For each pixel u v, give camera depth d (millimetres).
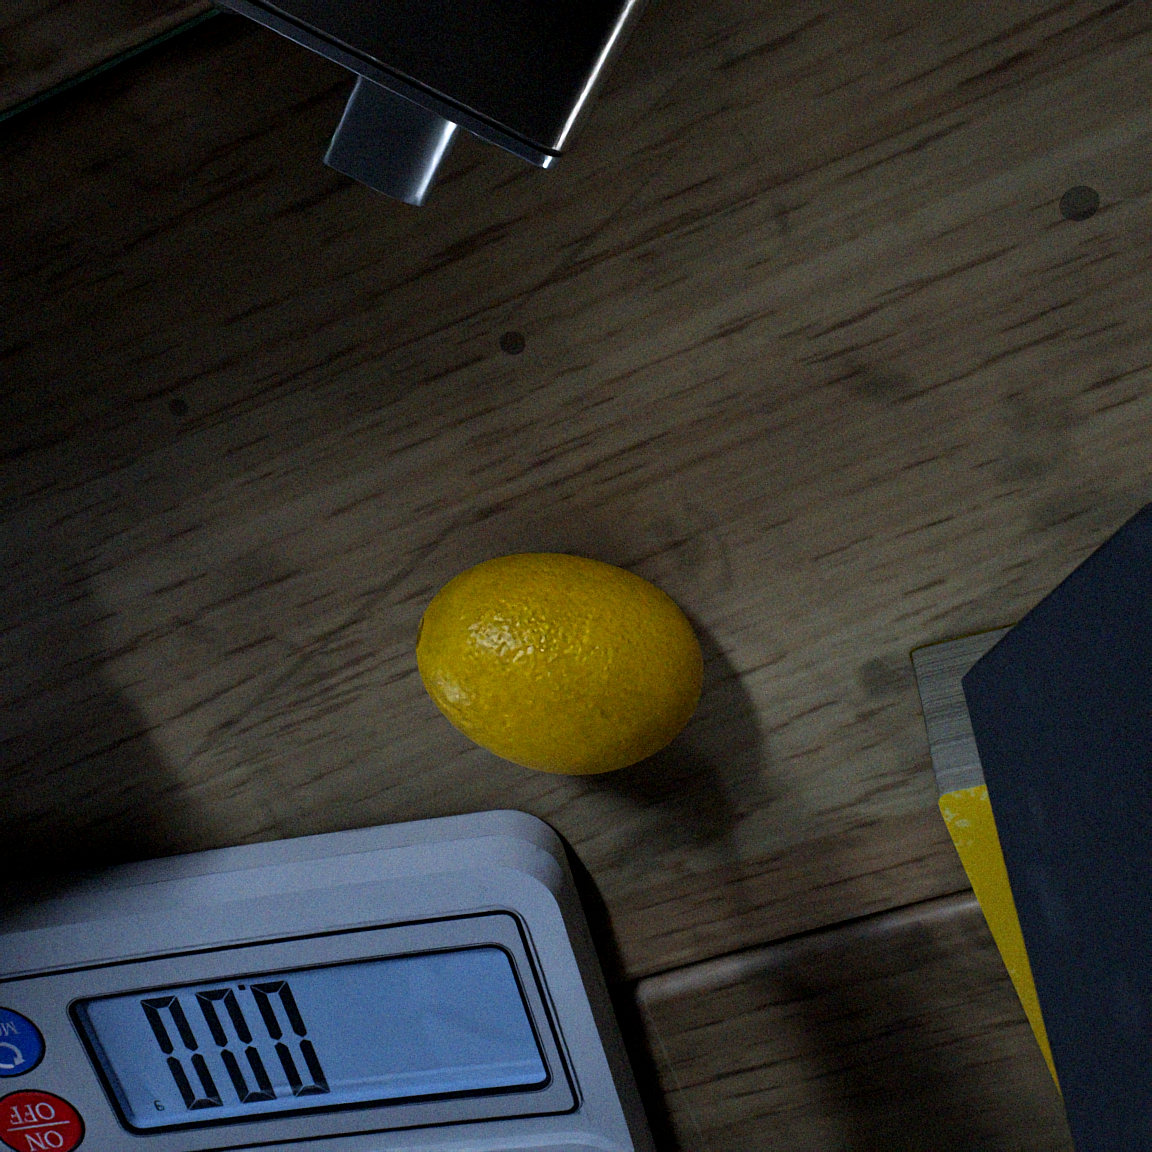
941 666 194
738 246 177
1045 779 86
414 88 142
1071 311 177
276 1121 232
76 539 206
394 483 197
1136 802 80
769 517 193
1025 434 184
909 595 196
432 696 183
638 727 179
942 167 170
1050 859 84
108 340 192
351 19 139
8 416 198
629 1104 227
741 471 191
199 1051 230
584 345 185
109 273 187
